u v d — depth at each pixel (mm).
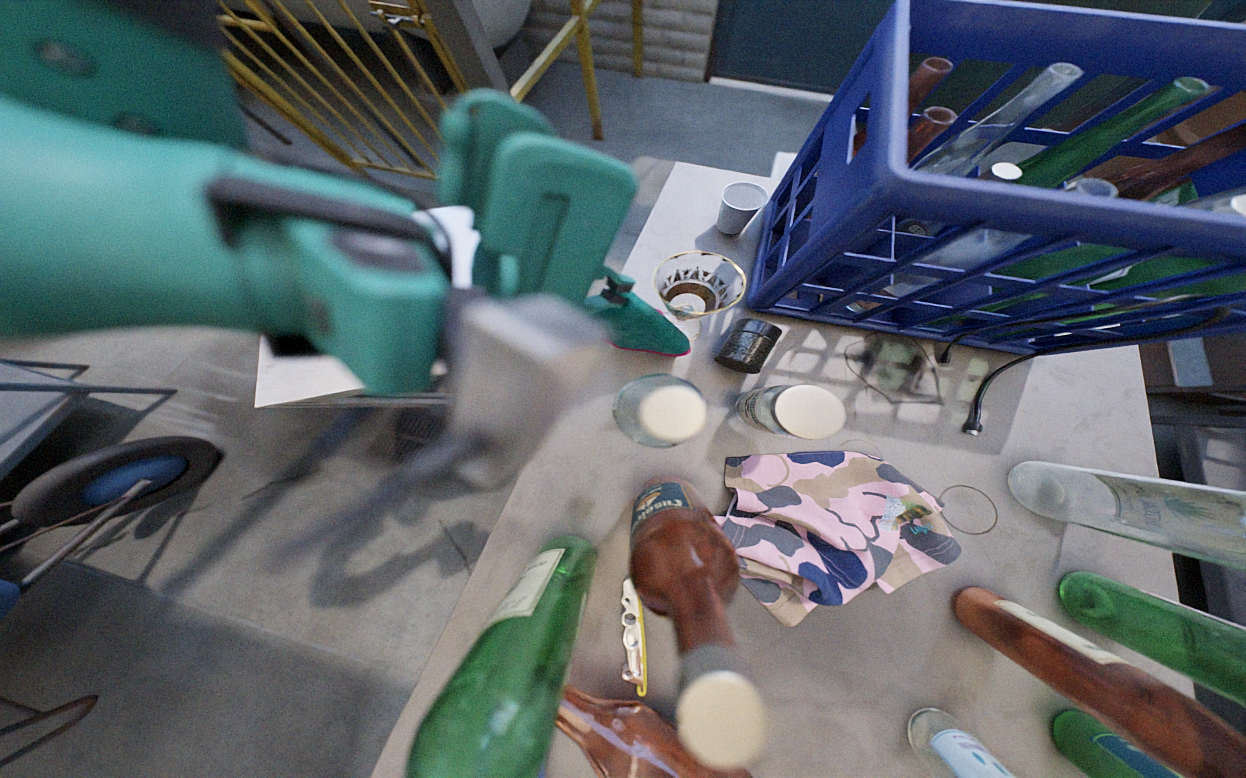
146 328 98
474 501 1090
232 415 1187
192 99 110
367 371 97
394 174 1613
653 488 318
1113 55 261
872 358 419
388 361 94
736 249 479
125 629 962
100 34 88
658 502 270
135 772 855
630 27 1675
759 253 451
